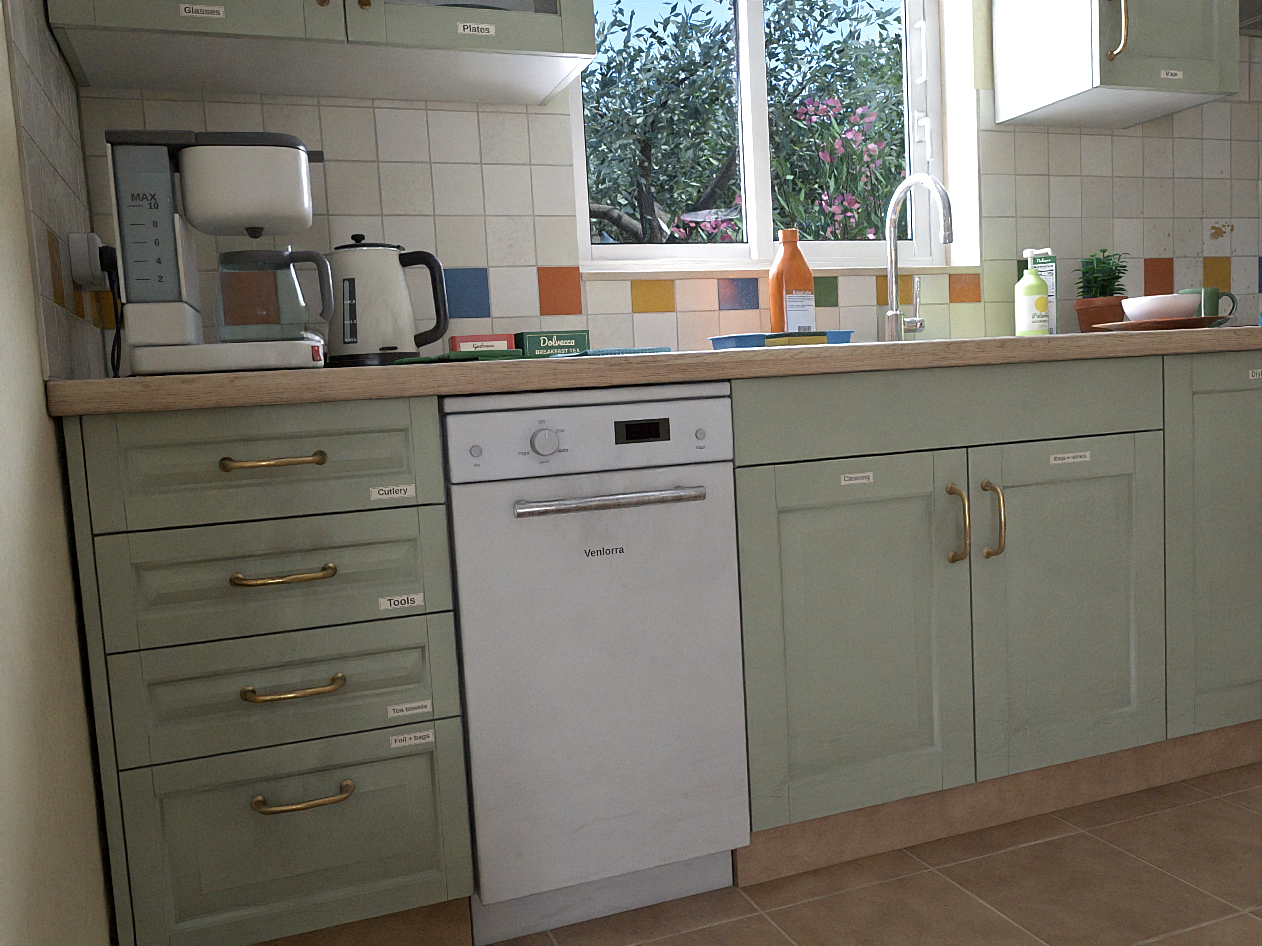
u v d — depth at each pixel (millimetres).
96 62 1690
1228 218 2761
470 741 1536
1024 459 1867
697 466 1631
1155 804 2032
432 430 1495
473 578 1518
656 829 1648
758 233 2430
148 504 1372
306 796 1472
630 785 1628
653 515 1610
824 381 1714
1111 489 1948
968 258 2530
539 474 1539
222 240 1908
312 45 1667
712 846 1685
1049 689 1925
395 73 1835
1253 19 2592
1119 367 1929
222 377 1356
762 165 2421
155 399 1330
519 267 2104
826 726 1762
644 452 1593
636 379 1556
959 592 1837
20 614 1046
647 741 1633
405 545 1501
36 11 1447
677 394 1612
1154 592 1997
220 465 1396
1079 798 2045
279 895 1472
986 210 2489
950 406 1804
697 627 1649
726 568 1660
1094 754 1972
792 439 1700
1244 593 2082
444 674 1526
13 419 1096
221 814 1433
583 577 1577
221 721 1424
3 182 1156
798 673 1740
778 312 2092
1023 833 1939
